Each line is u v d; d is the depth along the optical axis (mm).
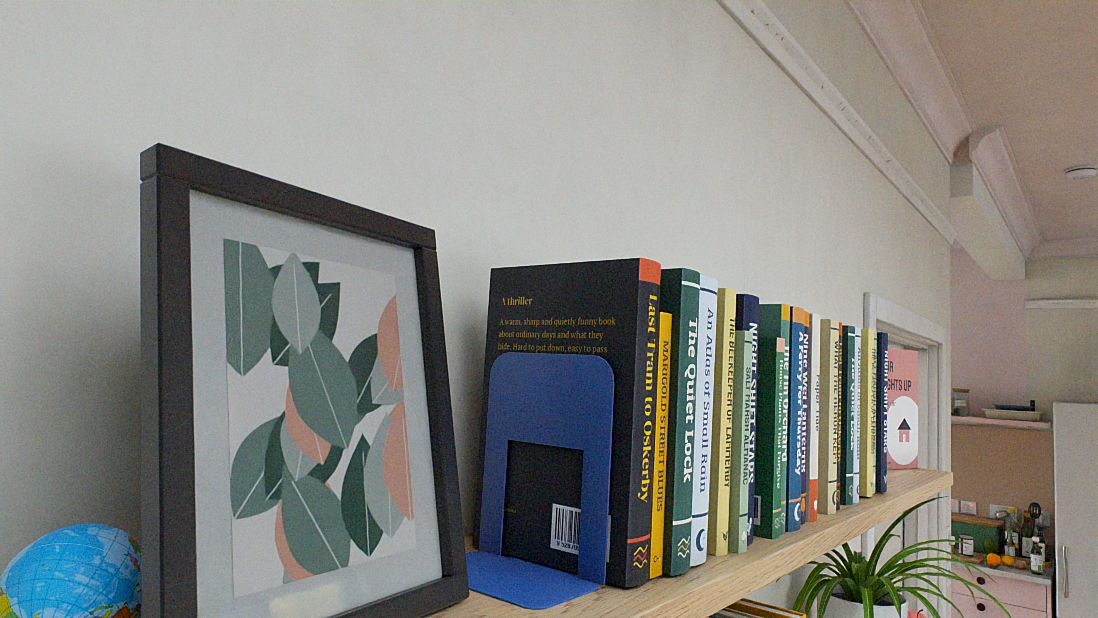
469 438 625
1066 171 2964
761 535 678
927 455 2394
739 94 1115
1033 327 4370
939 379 2414
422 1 591
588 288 532
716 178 1042
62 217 383
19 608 301
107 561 320
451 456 456
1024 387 4364
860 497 967
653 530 512
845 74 1593
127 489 406
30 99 372
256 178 367
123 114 408
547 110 723
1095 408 3644
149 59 419
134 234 411
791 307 733
